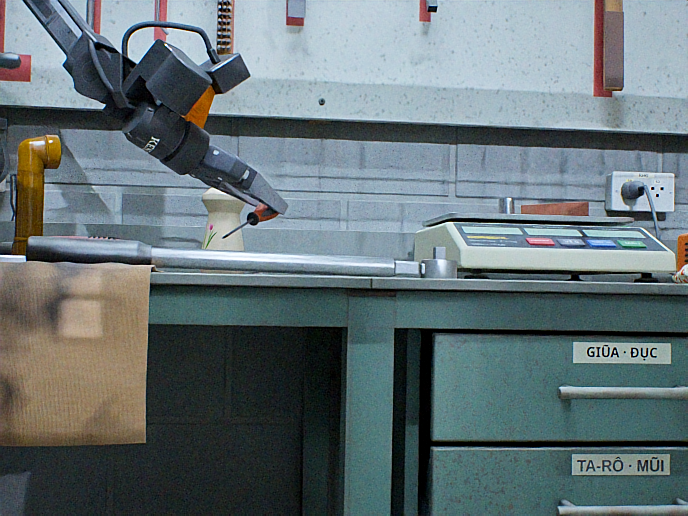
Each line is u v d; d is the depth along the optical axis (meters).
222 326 1.582
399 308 0.941
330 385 1.576
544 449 0.953
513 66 1.592
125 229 1.557
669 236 1.683
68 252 0.945
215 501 1.570
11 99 1.491
